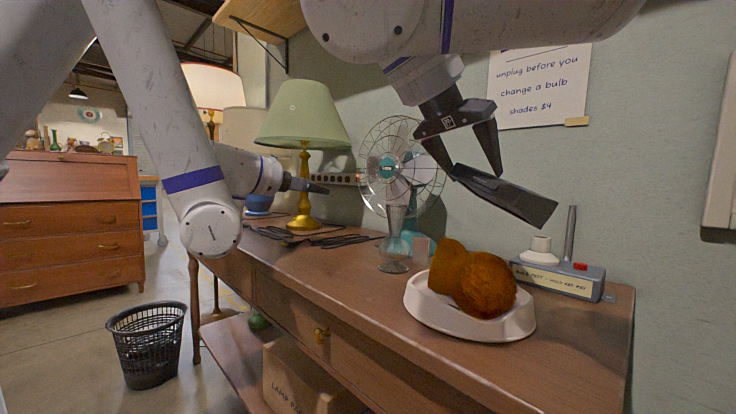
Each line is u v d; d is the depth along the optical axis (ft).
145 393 3.972
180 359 4.711
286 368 2.769
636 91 1.855
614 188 1.959
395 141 2.295
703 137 1.663
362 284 1.792
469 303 1.234
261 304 2.575
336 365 1.792
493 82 2.486
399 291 1.699
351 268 2.096
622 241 1.944
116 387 4.065
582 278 1.640
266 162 2.228
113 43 1.360
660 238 1.812
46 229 5.914
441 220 2.947
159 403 3.809
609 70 1.944
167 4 20.369
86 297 6.864
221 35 24.456
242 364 3.730
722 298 1.645
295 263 2.173
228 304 6.724
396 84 1.242
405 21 0.656
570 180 2.136
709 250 1.670
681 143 1.726
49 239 5.958
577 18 0.681
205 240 1.572
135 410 3.687
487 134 1.221
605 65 1.958
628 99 1.884
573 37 0.737
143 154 44.221
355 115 3.802
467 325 1.200
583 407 0.863
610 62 1.939
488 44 0.789
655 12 1.775
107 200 6.665
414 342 1.181
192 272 4.396
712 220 1.606
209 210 1.565
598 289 1.593
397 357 1.415
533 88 2.267
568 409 0.854
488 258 1.260
